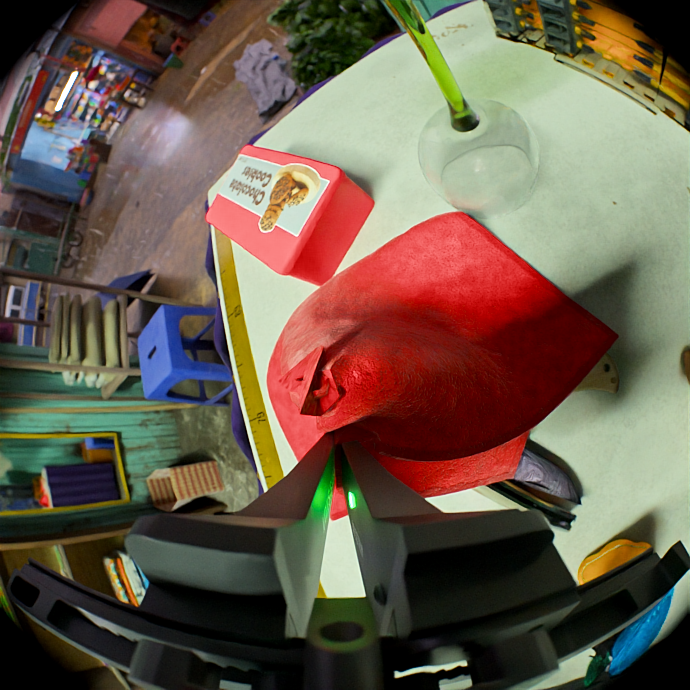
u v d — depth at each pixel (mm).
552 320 147
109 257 3196
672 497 98
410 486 127
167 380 1070
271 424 255
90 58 4058
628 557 95
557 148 150
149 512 1406
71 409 1142
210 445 1592
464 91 185
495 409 128
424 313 175
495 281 168
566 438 142
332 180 181
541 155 156
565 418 144
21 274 856
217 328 327
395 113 217
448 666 148
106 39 2797
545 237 156
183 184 2170
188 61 3215
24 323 1105
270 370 227
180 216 2063
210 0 405
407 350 119
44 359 1183
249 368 273
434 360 121
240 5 2768
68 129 5211
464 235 172
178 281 1937
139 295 1389
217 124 2040
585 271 143
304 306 189
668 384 111
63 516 985
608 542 116
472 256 174
